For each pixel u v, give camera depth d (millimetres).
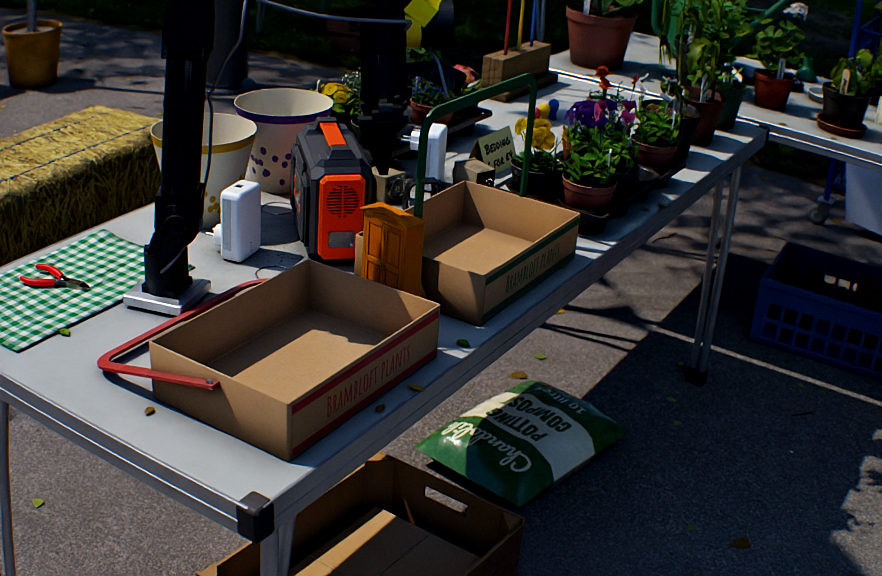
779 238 3751
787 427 2617
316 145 1641
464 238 1729
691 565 2122
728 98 2373
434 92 2076
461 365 1389
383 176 1837
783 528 2242
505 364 2814
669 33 3042
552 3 7414
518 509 2264
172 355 1205
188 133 1349
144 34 5892
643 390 2740
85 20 6212
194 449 1169
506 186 1838
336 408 1212
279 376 1312
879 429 2627
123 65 5259
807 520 2270
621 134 1859
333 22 5621
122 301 1467
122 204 3126
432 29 1310
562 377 2773
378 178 1841
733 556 2151
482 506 2009
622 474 2401
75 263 1557
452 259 1654
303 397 1148
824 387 2802
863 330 2828
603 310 3134
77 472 2248
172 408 1238
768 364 2906
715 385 2785
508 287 1515
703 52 2036
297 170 1666
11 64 4780
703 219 3852
